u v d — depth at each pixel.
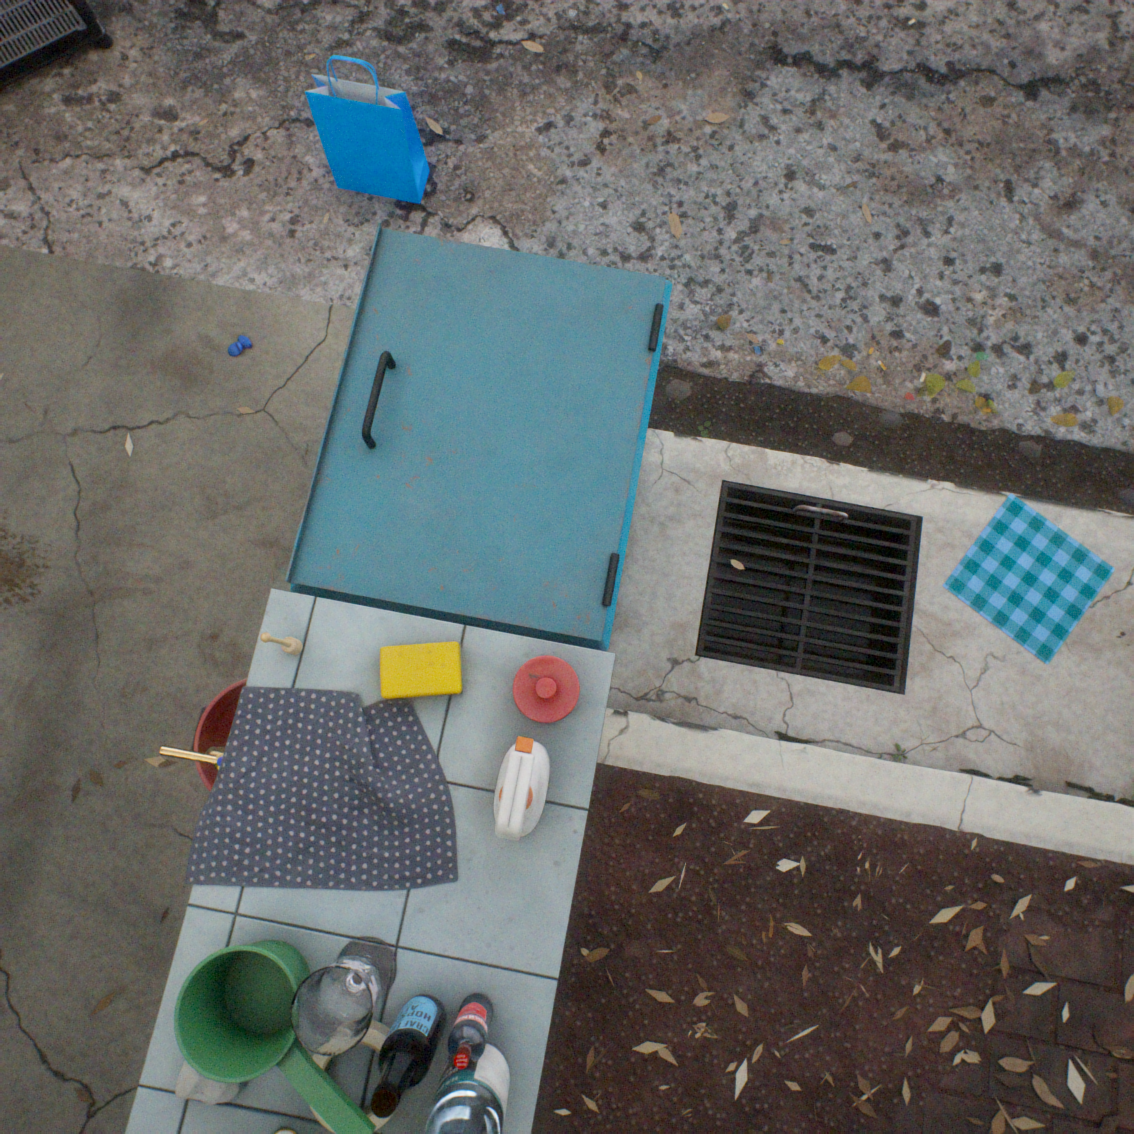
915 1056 1.323
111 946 1.715
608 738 1.424
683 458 1.728
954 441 1.943
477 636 1.048
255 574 1.876
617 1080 1.314
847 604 1.755
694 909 1.367
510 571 1.079
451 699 1.032
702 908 1.367
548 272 1.167
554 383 1.133
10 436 1.942
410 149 1.969
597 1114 1.303
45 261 2.034
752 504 1.708
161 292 2.018
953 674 1.637
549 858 0.993
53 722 1.808
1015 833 1.394
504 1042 0.952
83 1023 1.686
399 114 1.809
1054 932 1.362
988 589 1.671
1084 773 1.599
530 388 1.131
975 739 1.611
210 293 2.018
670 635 1.652
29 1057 1.674
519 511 1.096
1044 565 1.681
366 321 1.151
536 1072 0.946
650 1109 1.304
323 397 1.963
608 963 1.350
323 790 1.008
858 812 1.400
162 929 1.722
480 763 1.016
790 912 1.365
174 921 1.725
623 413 1.124
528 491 1.101
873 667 1.640
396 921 0.979
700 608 1.663
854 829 1.392
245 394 1.965
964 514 1.704
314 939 0.974
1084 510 1.706
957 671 1.638
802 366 1.986
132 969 1.706
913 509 1.706
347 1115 0.851
